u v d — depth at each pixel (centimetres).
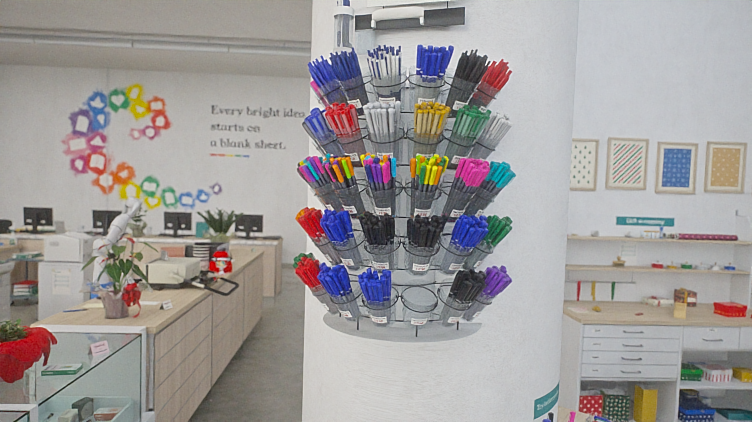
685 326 351.7
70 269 600.0
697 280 415.3
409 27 128.8
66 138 1063.7
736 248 411.9
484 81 117.5
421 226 106.9
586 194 406.1
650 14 401.0
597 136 404.0
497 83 117.6
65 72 1056.3
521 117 135.4
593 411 359.3
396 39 133.8
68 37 812.8
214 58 946.5
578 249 407.0
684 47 404.0
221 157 1083.8
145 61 986.4
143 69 1055.0
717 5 403.6
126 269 285.8
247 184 1090.1
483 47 131.1
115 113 1066.5
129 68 1050.1
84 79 1059.2
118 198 1076.4
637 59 402.4
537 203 140.2
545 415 150.1
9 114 1054.6
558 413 169.7
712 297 416.9
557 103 143.4
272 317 672.5
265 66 995.4
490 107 132.4
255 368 479.3
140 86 1066.2
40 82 1054.6
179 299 344.5
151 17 727.2
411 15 127.6
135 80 1065.1
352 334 120.0
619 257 400.9
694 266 405.0
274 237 781.2
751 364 393.4
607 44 400.4
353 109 111.3
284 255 1103.0
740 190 412.2
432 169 105.6
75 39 811.4
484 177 111.7
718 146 409.2
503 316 137.2
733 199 413.3
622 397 361.7
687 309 388.5
